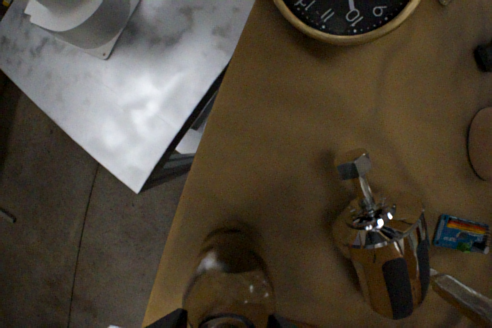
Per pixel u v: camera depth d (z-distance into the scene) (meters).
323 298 0.154
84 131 0.339
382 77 0.149
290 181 0.152
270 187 0.152
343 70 0.149
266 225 0.153
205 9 0.330
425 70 0.148
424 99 0.149
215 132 0.152
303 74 0.150
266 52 0.150
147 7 0.331
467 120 0.148
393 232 0.101
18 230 1.044
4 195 1.040
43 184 1.032
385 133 0.150
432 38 0.147
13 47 0.336
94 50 0.330
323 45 0.149
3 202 1.041
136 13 0.332
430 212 0.151
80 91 0.337
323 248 0.153
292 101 0.150
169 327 0.061
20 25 0.335
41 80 0.337
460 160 0.149
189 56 0.333
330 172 0.151
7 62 0.338
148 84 0.335
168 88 0.335
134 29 0.333
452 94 0.148
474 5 0.145
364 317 0.154
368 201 0.117
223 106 0.151
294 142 0.151
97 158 0.340
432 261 0.152
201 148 0.152
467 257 0.152
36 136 1.025
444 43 0.147
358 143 0.150
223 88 0.151
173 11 0.331
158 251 1.031
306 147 0.151
